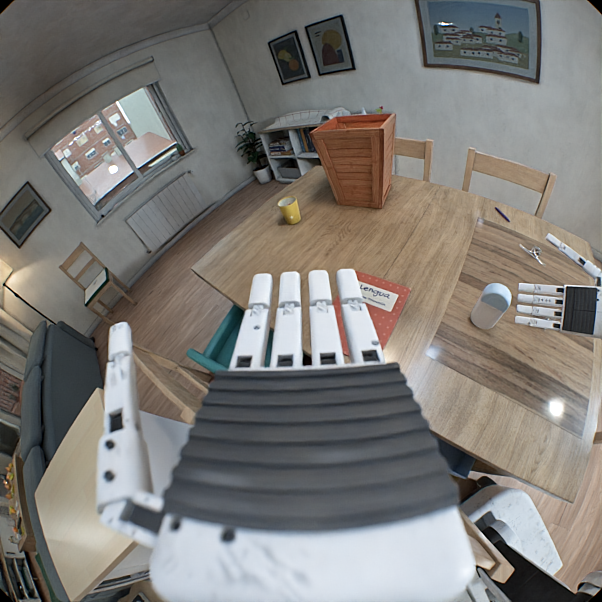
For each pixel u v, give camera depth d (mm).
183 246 2595
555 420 252
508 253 514
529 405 299
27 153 900
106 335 2065
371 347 105
